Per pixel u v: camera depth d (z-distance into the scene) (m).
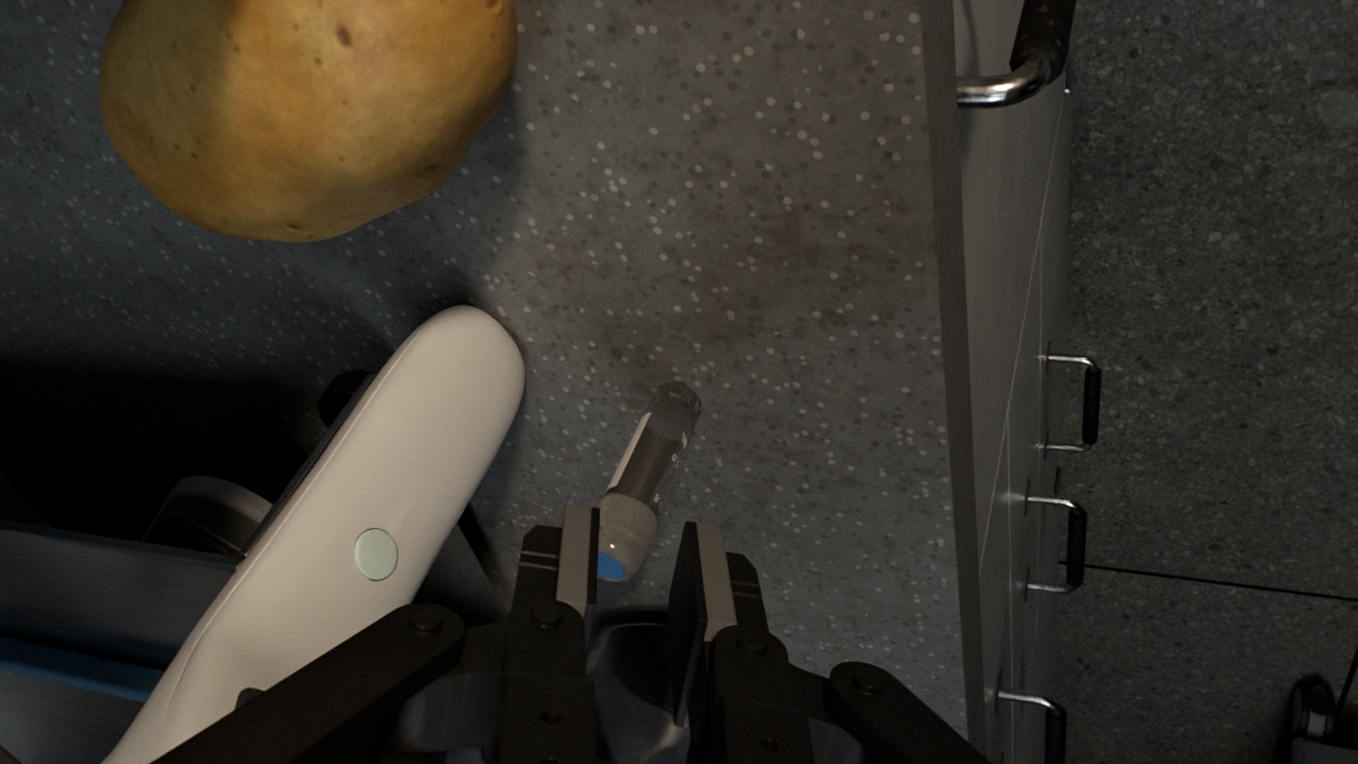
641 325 0.252
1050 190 0.872
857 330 0.232
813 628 0.314
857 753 0.175
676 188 0.221
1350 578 1.473
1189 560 1.547
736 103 0.203
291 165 0.181
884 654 0.312
